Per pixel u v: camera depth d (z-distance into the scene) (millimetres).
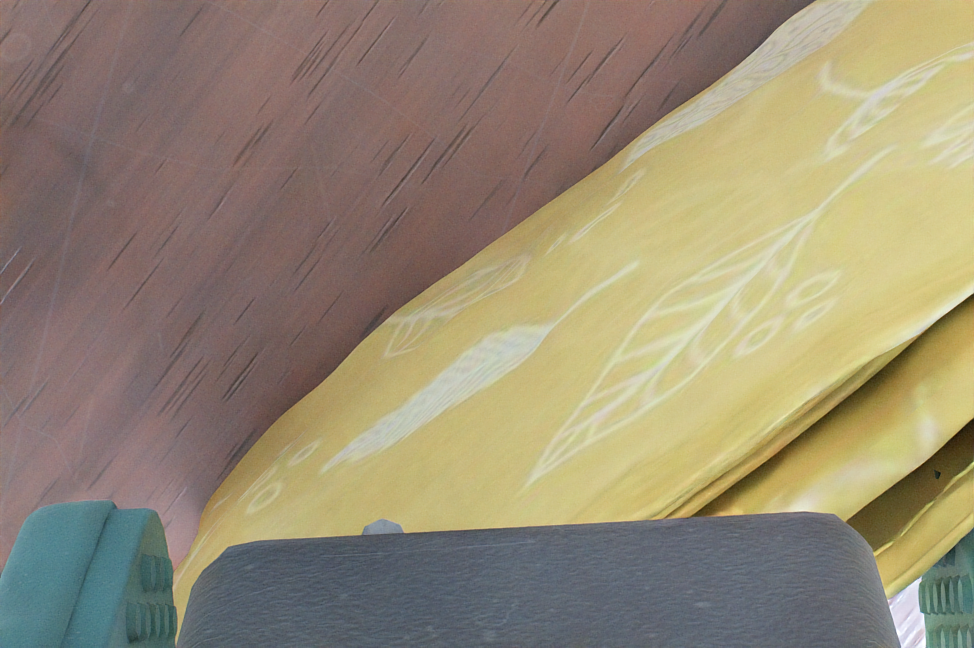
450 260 321
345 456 255
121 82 312
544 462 210
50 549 197
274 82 315
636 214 258
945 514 204
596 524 122
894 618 336
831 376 184
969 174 209
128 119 313
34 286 316
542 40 318
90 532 200
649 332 221
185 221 316
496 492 212
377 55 316
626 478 193
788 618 112
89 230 315
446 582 115
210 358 320
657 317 222
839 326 193
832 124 248
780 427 205
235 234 317
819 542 119
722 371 203
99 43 311
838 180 228
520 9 317
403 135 318
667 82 320
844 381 205
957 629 202
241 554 118
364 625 111
